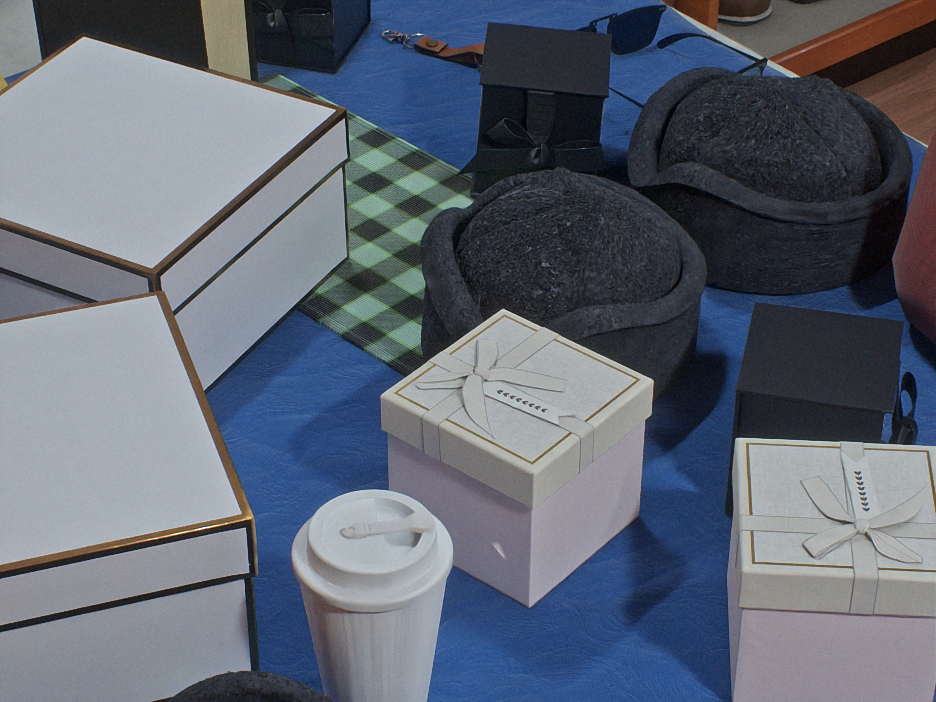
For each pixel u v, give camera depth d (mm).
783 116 1745
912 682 1395
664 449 1631
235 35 1908
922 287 1679
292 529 1558
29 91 1759
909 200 1901
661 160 1822
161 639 1388
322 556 1316
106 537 1337
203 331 1646
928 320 1688
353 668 1351
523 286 1609
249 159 1676
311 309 1765
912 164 1815
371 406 1670
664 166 1810
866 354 1540
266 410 1666
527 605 1492
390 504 1361
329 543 1327
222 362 1684
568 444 1443
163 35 1889
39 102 1745
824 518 1384
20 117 1728
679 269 1681
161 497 1367
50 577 1328
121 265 1571
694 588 1511
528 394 1484
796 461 1429
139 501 1364
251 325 1707
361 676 1355
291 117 1724
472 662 1453
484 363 1504
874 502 1395
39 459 1396
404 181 1917
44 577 1326
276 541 1548
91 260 1584
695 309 1673
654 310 1619
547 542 1476
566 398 1481
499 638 1471
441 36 2132
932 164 1657
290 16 2034
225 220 1622
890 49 3313
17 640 1351
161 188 1646
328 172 1737
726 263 1772
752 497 1401
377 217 1872
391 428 1494
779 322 1570
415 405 1475
